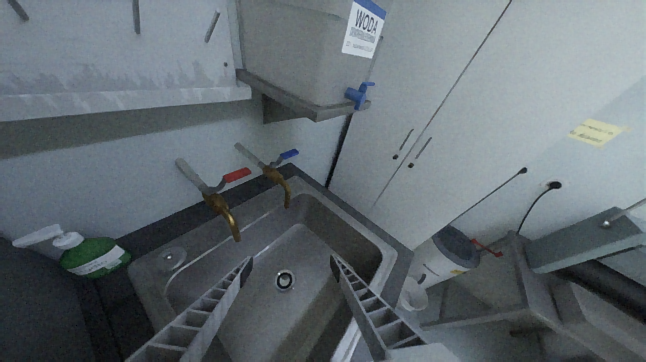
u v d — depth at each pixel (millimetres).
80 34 241
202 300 98
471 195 789
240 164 621
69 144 297
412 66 716
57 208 330
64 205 335
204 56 360
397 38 705
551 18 471
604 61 450
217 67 389
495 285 1329
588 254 678
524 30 508
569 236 771
